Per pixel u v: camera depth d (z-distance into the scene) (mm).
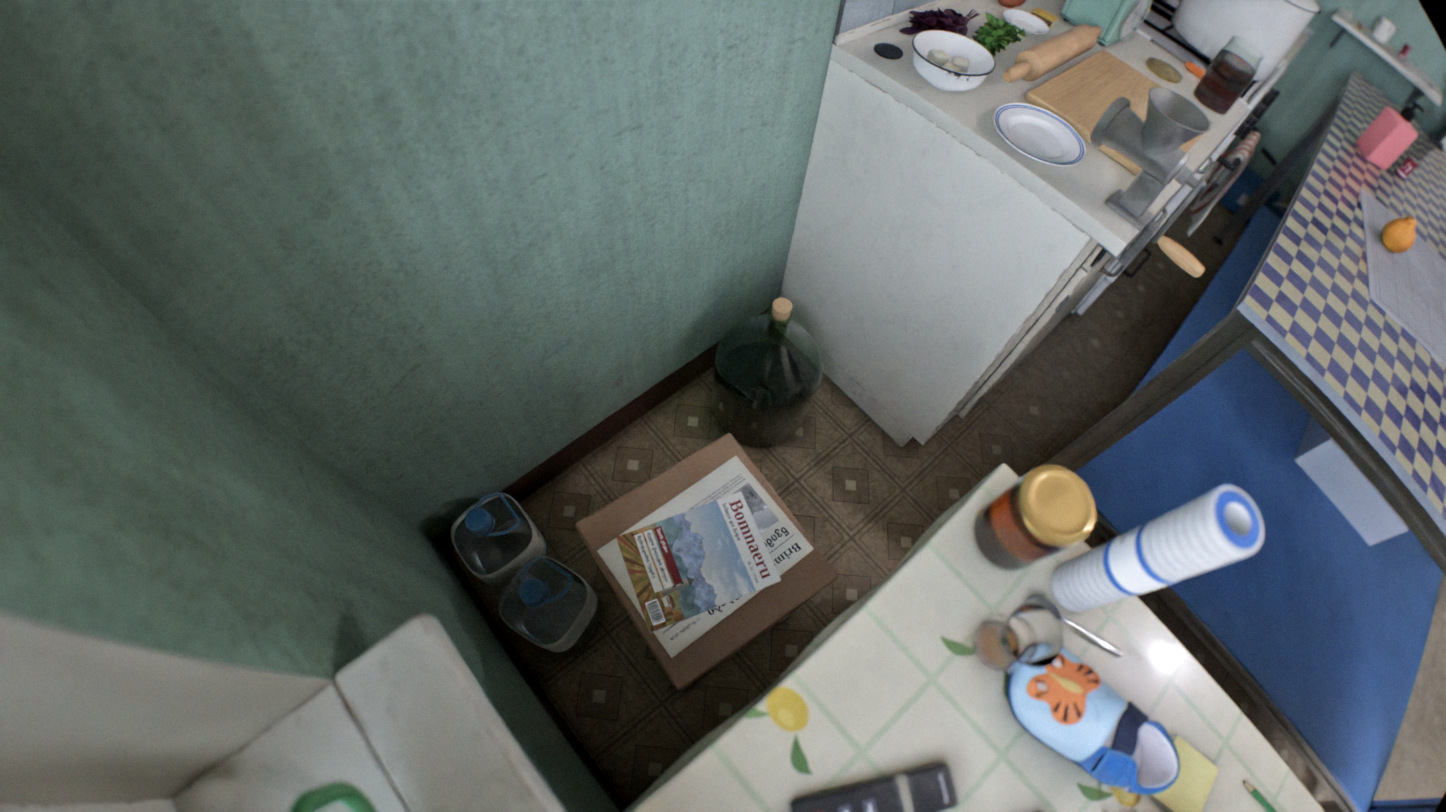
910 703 558
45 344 297
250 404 665
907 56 927
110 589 253
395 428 921
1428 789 1026
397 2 473
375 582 712
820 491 1462
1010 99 885
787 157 1112
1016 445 1537
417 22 501
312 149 522
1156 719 544
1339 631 1059
